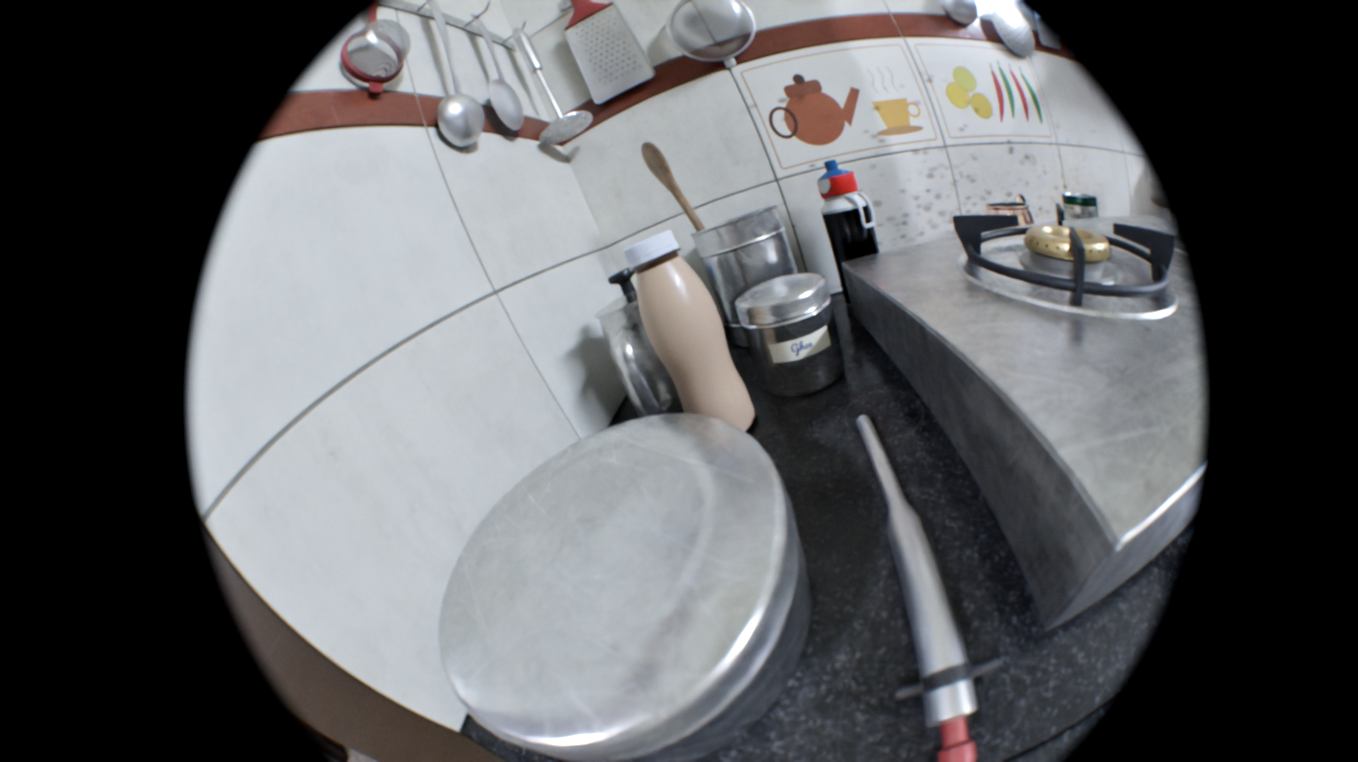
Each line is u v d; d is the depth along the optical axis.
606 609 0.107
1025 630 0.079
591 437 0.231
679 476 0.159
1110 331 0.083
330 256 0.118
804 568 0.139
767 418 0.301
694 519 0.132
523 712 0.074
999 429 0.108
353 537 0.115
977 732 0.057
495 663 0.093
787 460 0.246
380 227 0.156
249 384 0.066
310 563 0.083
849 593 0.144
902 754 0.067
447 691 0.125
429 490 0.176
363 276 0.145
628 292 0.322
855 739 0.082
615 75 0.349
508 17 0.275
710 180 0.445
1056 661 0.057
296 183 0.078
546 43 0.319
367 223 0.144
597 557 0.132
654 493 0.155
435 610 0.148
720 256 0.388
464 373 0.227
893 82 0.304
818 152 0.396
